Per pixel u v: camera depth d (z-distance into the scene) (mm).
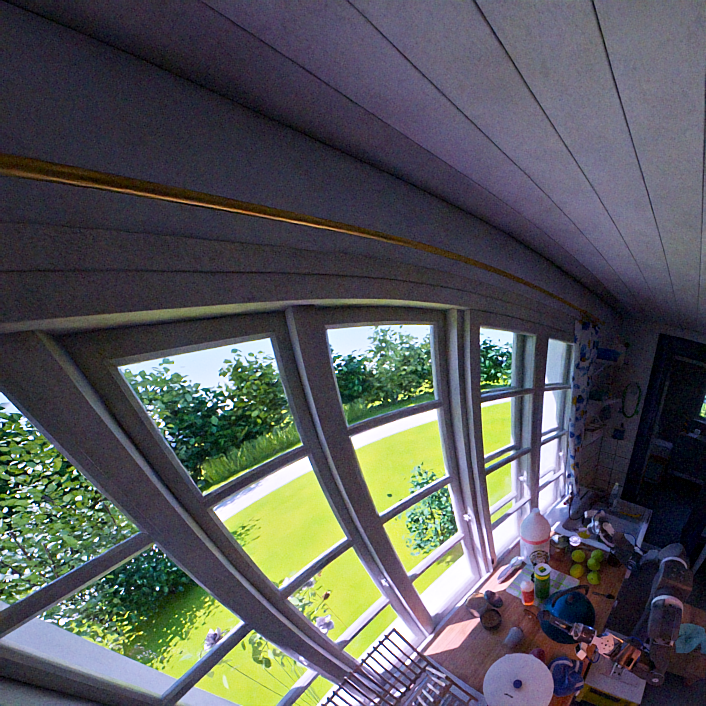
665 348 1500
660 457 3714
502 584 1114
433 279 325
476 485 866
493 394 729
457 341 519
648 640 1883
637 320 1450
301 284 137
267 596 307
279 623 314
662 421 4517
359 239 170
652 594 765
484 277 461
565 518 1547
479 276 446
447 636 872
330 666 461
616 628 1941
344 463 396
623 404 1880
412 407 549
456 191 203
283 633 325
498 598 1023
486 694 598
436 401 614
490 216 311
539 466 1245
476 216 303
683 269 520
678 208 239
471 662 814
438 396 615
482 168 156
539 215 323
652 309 1100
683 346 1440
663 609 663
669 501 3735
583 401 1242
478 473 830
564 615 897
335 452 366
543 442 1185
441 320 474
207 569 163
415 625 860
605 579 1225
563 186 218
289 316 168
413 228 228
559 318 803
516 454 1018
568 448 1471
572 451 1413
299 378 251
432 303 369
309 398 277
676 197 208
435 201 212
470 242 351
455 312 461
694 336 1372
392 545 664
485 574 1195
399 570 661
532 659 703
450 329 498
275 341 177
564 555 1271
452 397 642
